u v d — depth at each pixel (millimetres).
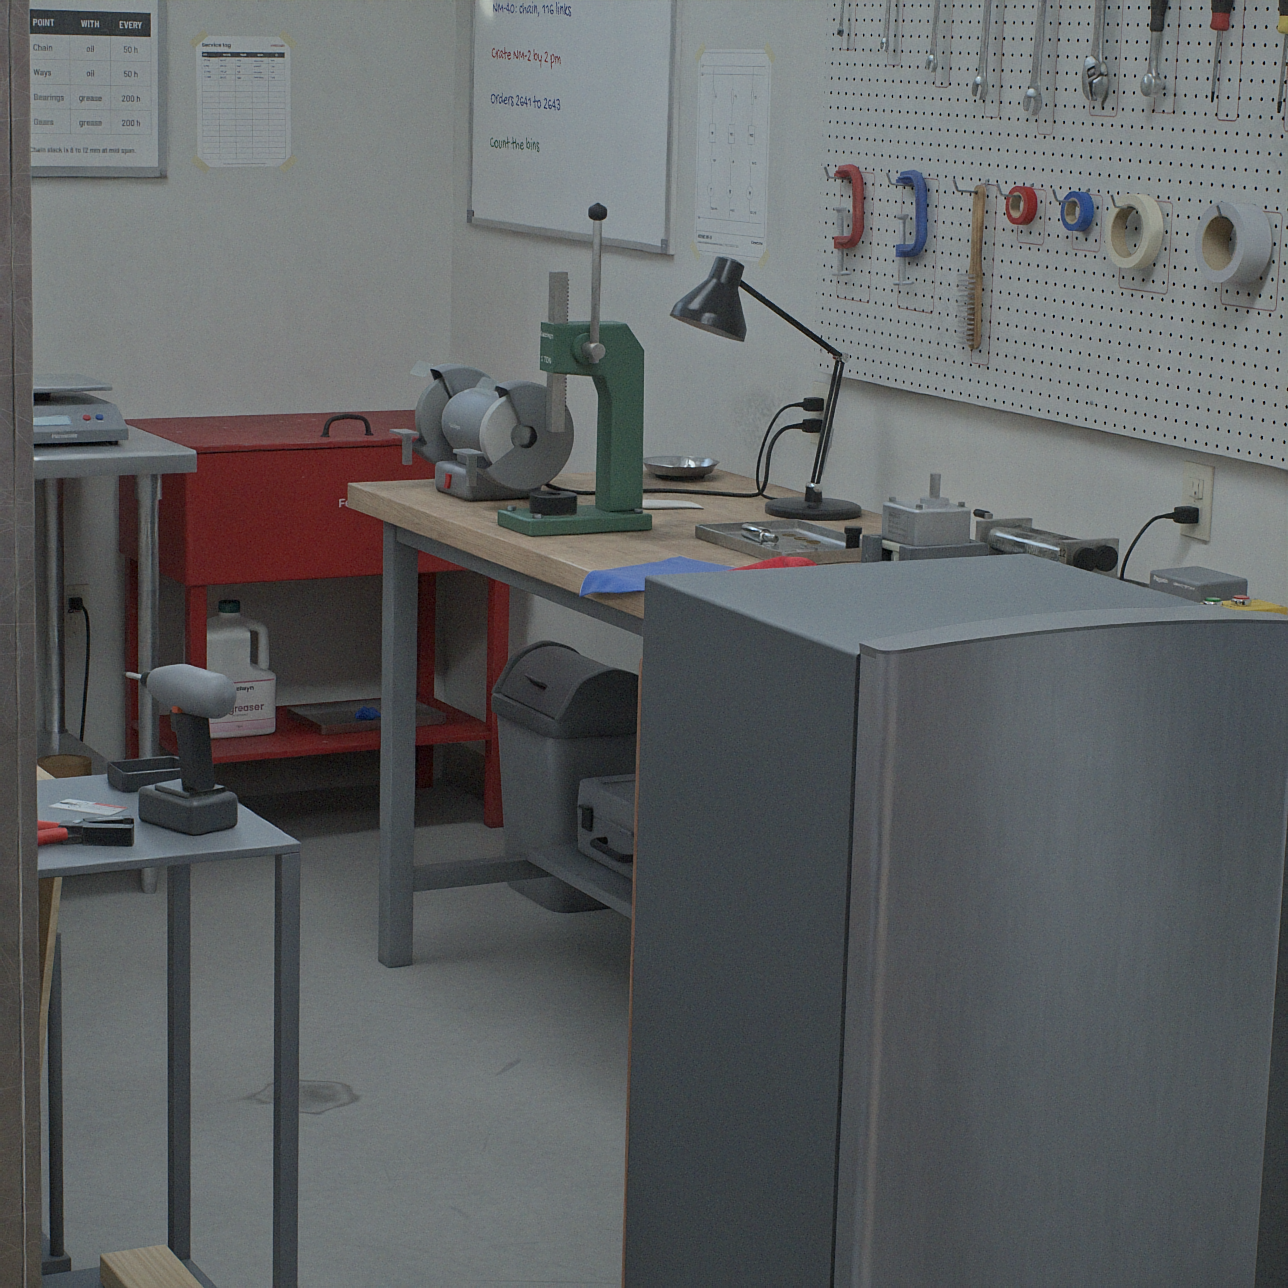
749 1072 3231
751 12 5769
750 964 3214
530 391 5378
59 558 6635
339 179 6873
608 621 4882
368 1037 5371
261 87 6749
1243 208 4439
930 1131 3047
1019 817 3014
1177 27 4612
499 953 5883
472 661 7077
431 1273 4360
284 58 6761
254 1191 4647
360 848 6606
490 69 6759
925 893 2994
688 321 5341
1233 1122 3221
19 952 1856
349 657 7098
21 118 1762
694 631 3281
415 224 6977
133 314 6709
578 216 6429
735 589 3309
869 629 3106
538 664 6234
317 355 6925
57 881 4145
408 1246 4454
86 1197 4604
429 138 6954
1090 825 3050
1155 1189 3177
